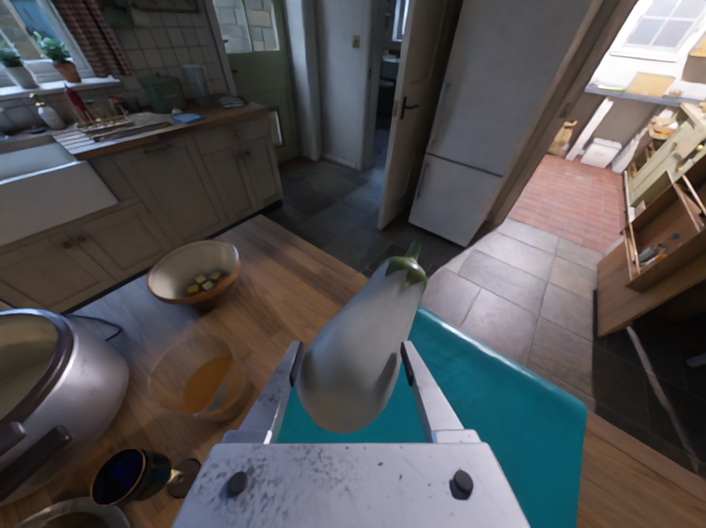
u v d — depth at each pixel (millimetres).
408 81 1482
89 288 1491
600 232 2437
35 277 1281
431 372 510
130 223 1508
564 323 1672
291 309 604
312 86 2699
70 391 345
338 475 79
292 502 72
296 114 3003
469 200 1838
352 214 2471
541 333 1611
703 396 1367
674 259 1251
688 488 394
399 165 1956
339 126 2947
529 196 2882
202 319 575
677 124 2697
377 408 161
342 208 2539
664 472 408
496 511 70
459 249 2165
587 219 2592
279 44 2465
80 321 557
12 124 1316
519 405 472
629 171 3196
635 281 1409
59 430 324
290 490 75
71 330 385
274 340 546
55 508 343
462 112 1539
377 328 175
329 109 2895
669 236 1450
